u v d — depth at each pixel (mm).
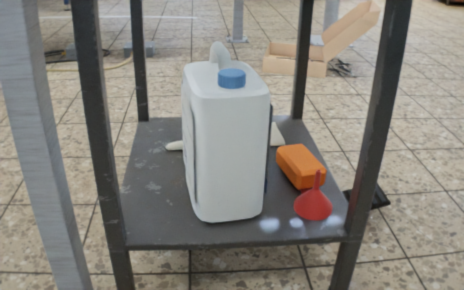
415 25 3311
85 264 698
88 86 531
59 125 1453
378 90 570
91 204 1046
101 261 867
